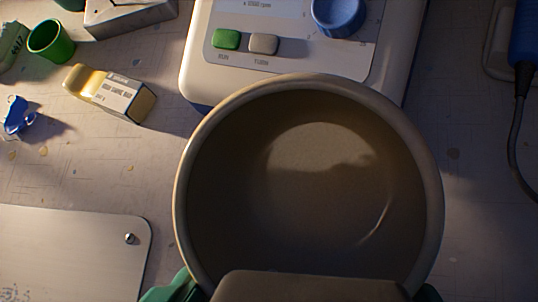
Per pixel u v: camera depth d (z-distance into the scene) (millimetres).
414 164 161
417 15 239
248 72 269
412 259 146
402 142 165
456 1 311
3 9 475
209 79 279
